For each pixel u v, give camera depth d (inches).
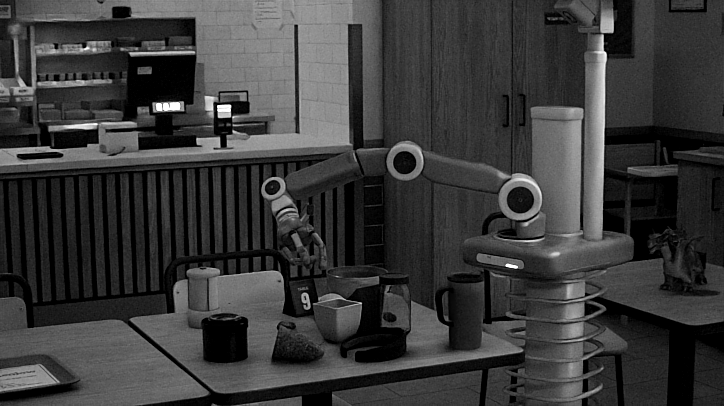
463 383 204.74
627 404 191.74
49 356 108.88
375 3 238.44
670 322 123.27
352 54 237.80
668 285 137.06
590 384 202.90
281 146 237.98
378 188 243.64
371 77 240.17
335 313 114.65
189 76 240.49
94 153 229.06
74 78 324.43
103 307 224.90
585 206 125.84
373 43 239.39
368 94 240.37
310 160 238.90
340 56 243.08
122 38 323.82
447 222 227.41
